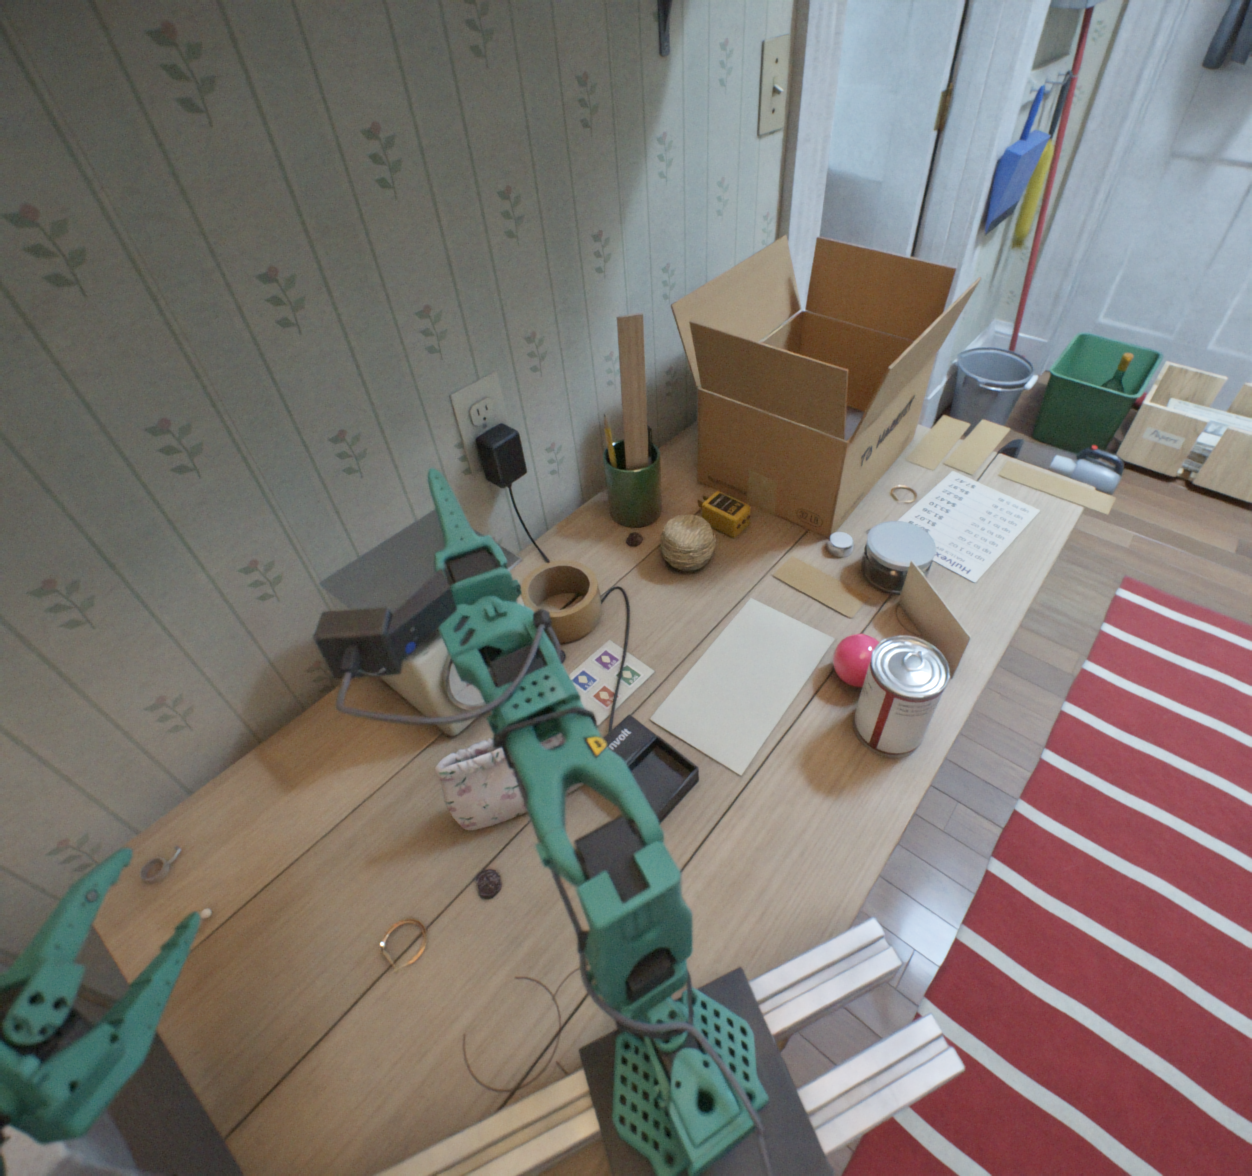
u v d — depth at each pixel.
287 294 0.594
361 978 0.581
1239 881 1.355
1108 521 2.123
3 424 0.483
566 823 0.674
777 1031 0.515
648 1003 0.444
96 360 0.509
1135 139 2.192
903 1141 1.084
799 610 0.866
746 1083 0.474
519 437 0.834
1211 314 2.325
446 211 0.678
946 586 0.892
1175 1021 1.191
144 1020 0.337
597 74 0.750
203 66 0.486
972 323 2.444
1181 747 1.565
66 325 0.487
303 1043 0.549
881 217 2.033
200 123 0.498
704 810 0.681
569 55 0.712
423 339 0.719
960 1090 1.128
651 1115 0.462
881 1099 0.485
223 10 0.482
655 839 0.371
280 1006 0.567
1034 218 2.414
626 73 0.780
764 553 0.941
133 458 0.555
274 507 0.667
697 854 0.651
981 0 1.645
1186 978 1.237
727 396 0.918
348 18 0.543
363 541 0.767
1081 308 2.557
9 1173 0.465
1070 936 1.289
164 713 0.668
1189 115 2.084
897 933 1.302
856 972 0.542
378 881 0.637
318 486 0.695
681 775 0.695
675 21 0.804
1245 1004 1.208
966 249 1.984
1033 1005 1.211
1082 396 2.237
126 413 0.538
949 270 0.949
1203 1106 1.109
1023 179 1.980
